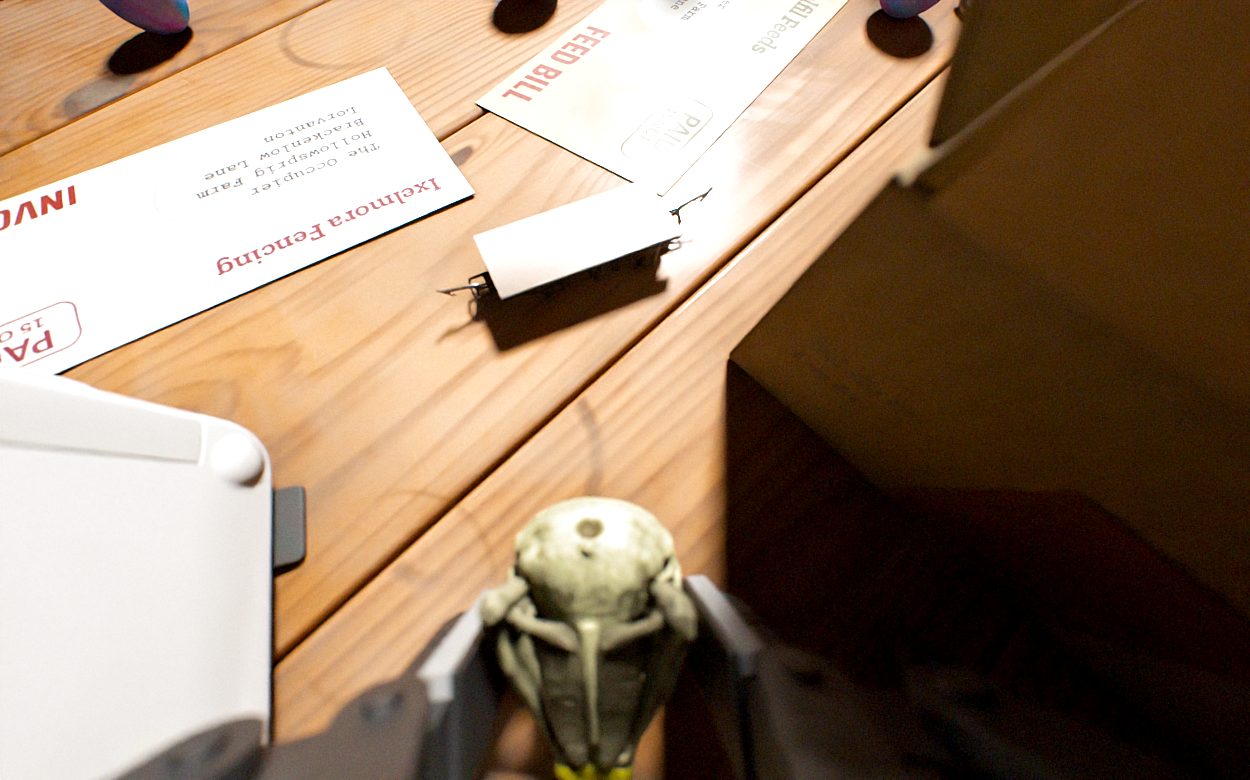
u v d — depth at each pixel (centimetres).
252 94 17.3
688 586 8.4
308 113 16.6
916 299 6.1
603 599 6.7
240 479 9.3
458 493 11.2
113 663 6.1
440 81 17.4
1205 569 5.5
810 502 10.9
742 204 14.7
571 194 15.0
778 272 13.6
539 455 11.5
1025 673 9.4
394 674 9.6
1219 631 6.0
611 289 13.4
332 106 16.7
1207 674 6.7
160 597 7.0
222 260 13.9
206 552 8.1
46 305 13.3
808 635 9.8
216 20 19.2
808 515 10.8
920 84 17.0
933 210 5.1
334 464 11.4
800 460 11.3
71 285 13.6
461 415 11.9
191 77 17.7
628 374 12.3
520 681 6.9
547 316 13.1
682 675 9.5
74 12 19.6
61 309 13.3
